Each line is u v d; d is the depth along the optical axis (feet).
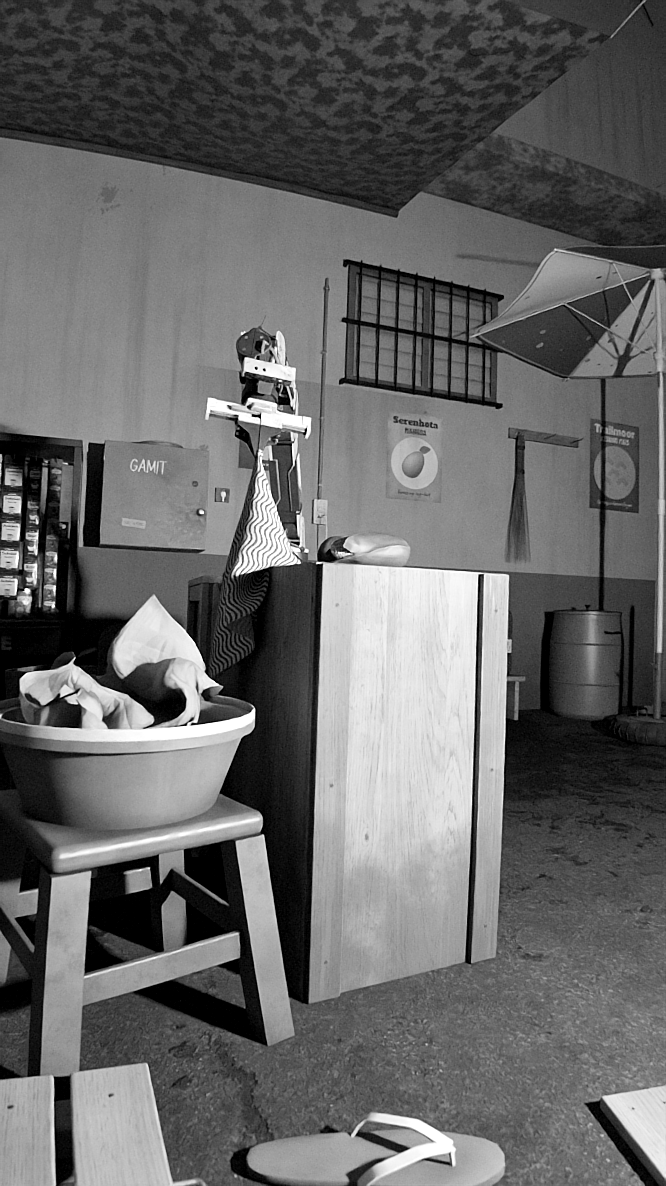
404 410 12.114
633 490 13.930
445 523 12.356
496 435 12.783
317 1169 1.946
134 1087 2.000
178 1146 2.061
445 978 3.254
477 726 3.456
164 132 9.584
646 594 13.994
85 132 9.761
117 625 4.463
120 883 3.249
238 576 3.483
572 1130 2.170
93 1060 2.483
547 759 8.456
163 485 9.877
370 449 11.864
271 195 11.326
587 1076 2.473
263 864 2.773
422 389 12.141
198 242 10.873
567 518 13.318
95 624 10.208
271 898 2.775
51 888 2.222
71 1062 2.162
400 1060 2.595
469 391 12.525
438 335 12.335
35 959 2.250
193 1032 2.729
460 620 3.438
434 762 3.352
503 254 12.953
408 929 3.270
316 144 9.139
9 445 9.086
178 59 7.631
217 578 4.704
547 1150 2.076
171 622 3.309
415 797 3.299
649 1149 1.986
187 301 10.795
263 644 3.664
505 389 12.879
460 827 3.416
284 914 3.234
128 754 2.406
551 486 13.201
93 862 2.321
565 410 13.366
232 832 2.688
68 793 2.436
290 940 3.155
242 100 8.241
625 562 13.812
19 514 8.963
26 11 6.498
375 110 8.190
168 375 10.669
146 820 2.524
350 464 11.725
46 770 2.425
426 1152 1.908
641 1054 2.599
